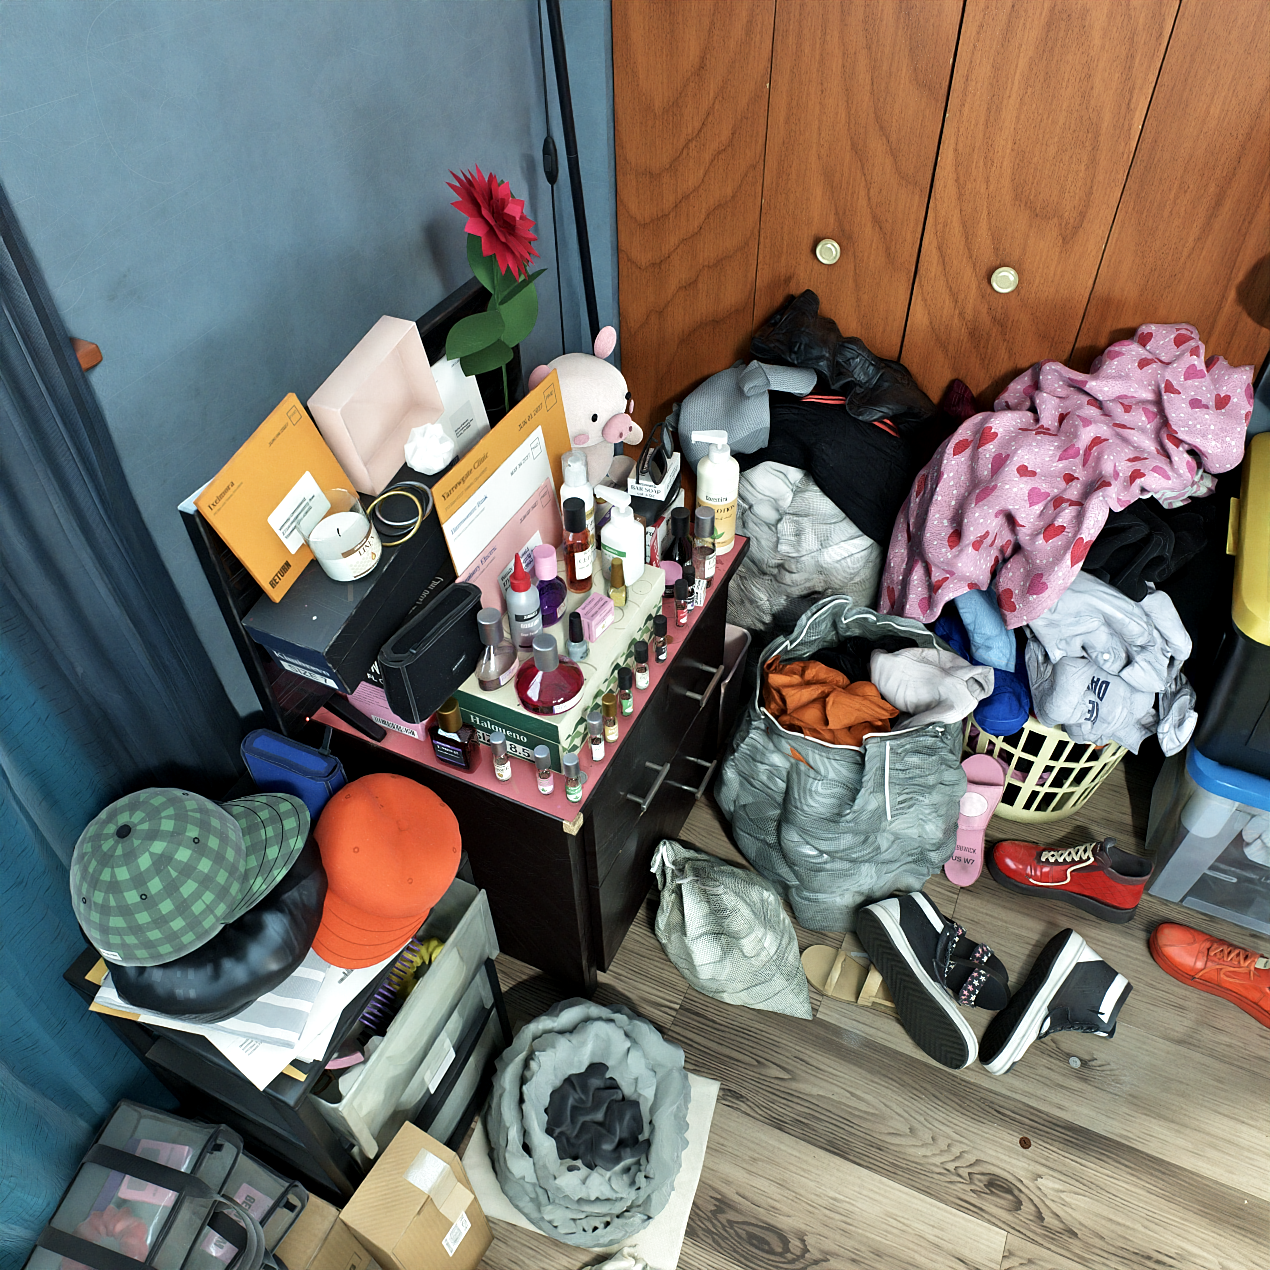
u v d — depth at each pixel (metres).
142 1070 1.313
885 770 1.567
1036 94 1.525
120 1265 1.063
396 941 1.111
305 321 1.384
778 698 1.593
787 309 1.825
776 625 1.991
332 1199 1.475
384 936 1.103
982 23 1.493
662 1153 1.409
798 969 1.688
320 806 1.225
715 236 1.915
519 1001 1.716
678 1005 1.710
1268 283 1.556
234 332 1.270
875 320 1.888
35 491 0.978
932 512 1.629
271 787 1.238
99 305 1.079
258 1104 1.215
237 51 1.139
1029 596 1.485
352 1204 1.139
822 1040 1.664
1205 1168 1.510
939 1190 1.496
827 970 1.742
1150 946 1.758
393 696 1.172
